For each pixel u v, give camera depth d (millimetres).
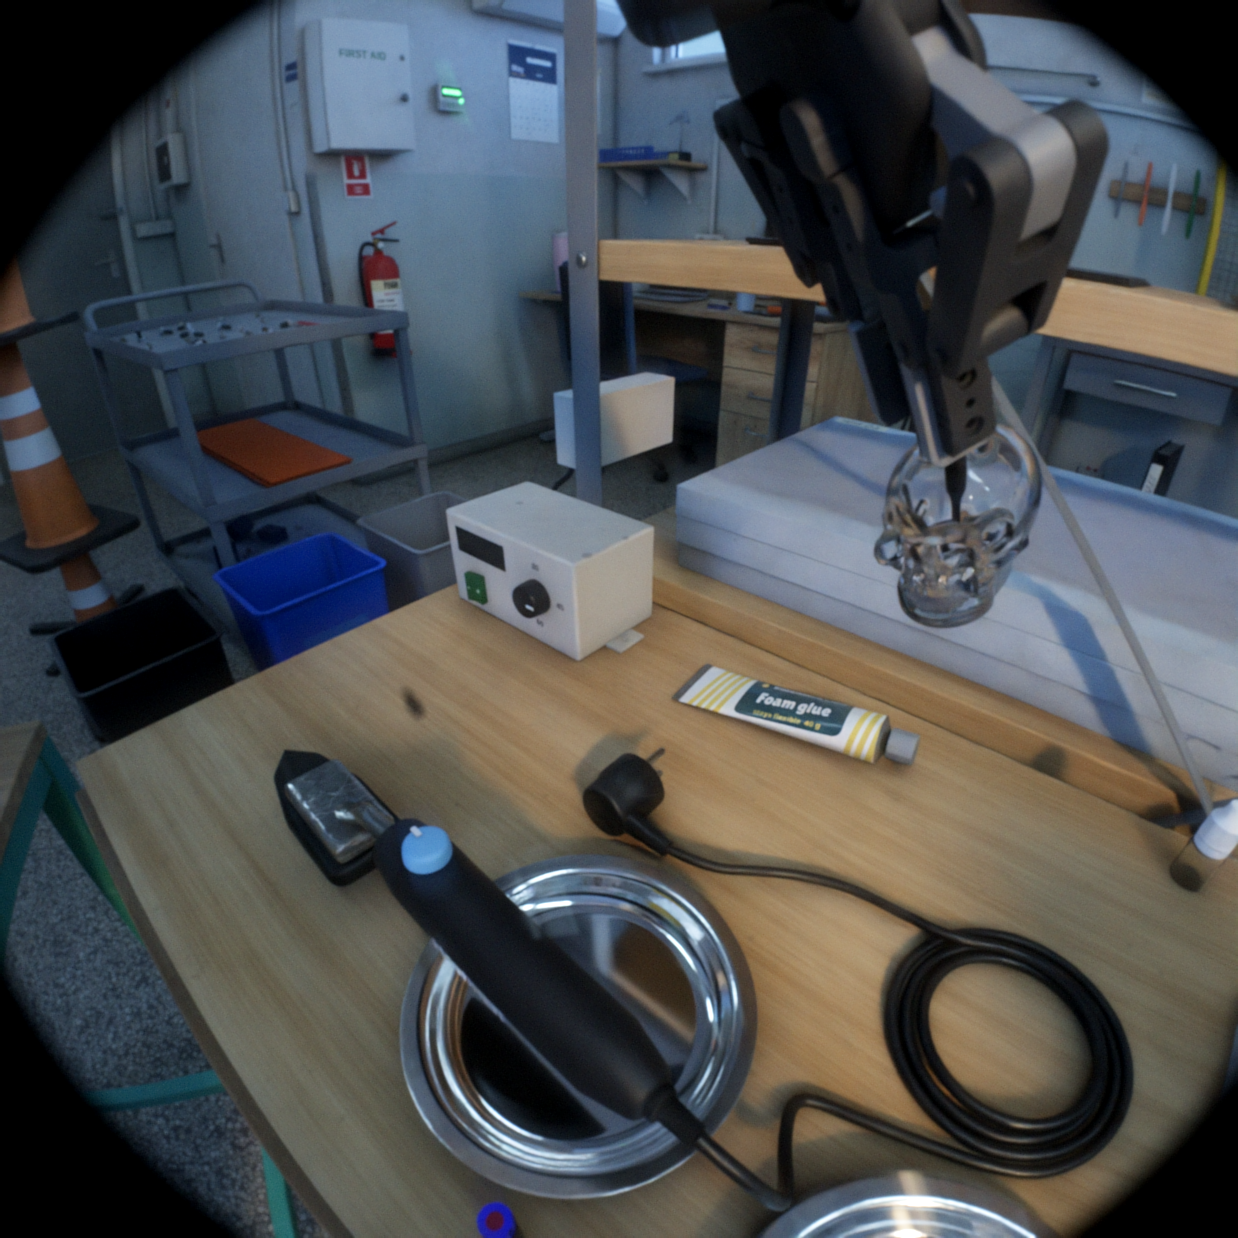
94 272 2941
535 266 3089
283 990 271
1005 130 90
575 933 303
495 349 3100
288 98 2035
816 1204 198
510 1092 241
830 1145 227
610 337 2568
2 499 2767
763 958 295
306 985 274
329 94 1953
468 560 529
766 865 339
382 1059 250
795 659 581
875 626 552
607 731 425
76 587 1325
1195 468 2194
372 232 2331
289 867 327
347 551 1395
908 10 91
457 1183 213
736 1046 247
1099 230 2075
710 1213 207
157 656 1220
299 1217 691
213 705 435
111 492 2787
